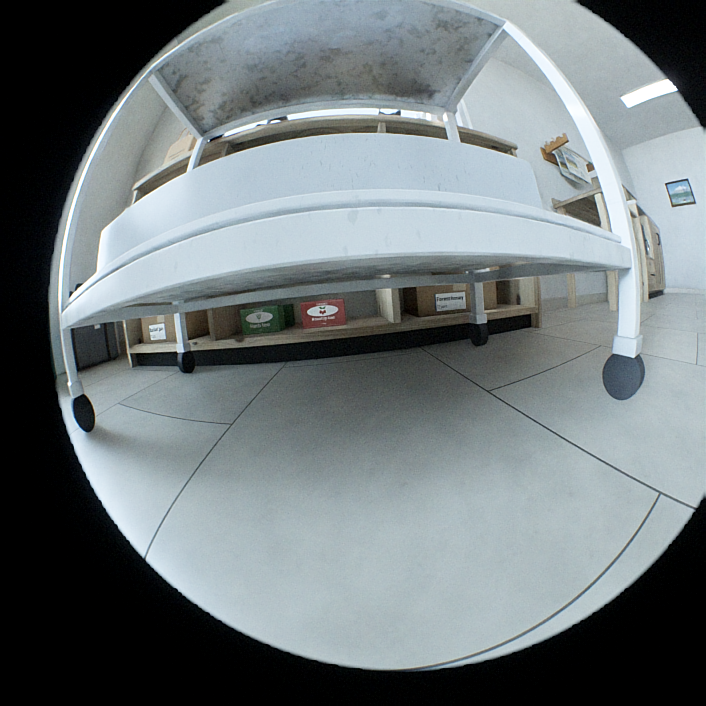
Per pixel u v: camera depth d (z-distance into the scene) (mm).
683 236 1113
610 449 118
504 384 335
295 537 88
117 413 116
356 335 586
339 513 120
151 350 409
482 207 125
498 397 295
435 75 380
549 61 131
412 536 98
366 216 97
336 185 164
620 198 155
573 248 129
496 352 522
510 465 155
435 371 443
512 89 1124
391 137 170
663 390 141
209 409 260
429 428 243
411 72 370
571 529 63
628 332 176
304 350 593
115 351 416
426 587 54
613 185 158
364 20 164
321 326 642
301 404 319
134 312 225
